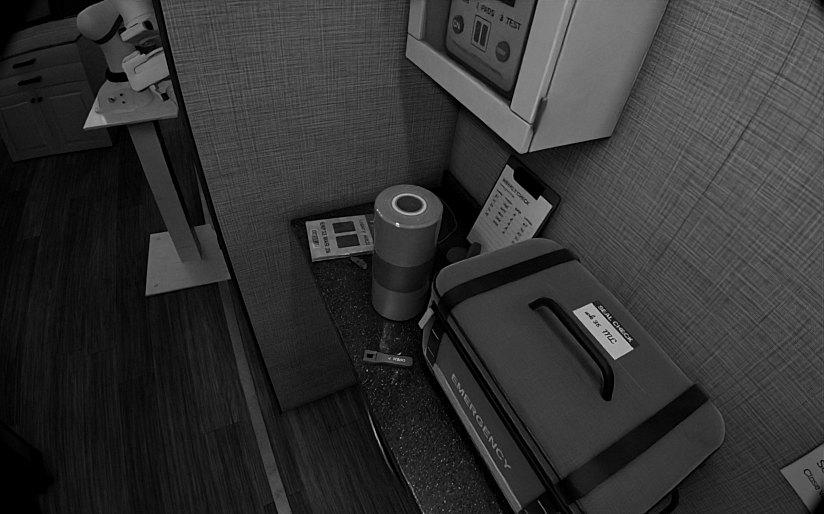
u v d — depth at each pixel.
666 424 0.455
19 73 2.129
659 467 0.424
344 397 1.669
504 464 0.532
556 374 0.494
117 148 2.704
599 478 0.407
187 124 0.702
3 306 1.710
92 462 1.336
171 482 1.346
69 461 1.317
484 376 0.522
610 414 0.464
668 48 0.503
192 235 1.961
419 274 0.703
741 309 0.506
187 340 1.756
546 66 0.465
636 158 0.596
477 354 0.524
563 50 0.458
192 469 1.390
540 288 0.592
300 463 1.465
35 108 2.324
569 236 0.766
